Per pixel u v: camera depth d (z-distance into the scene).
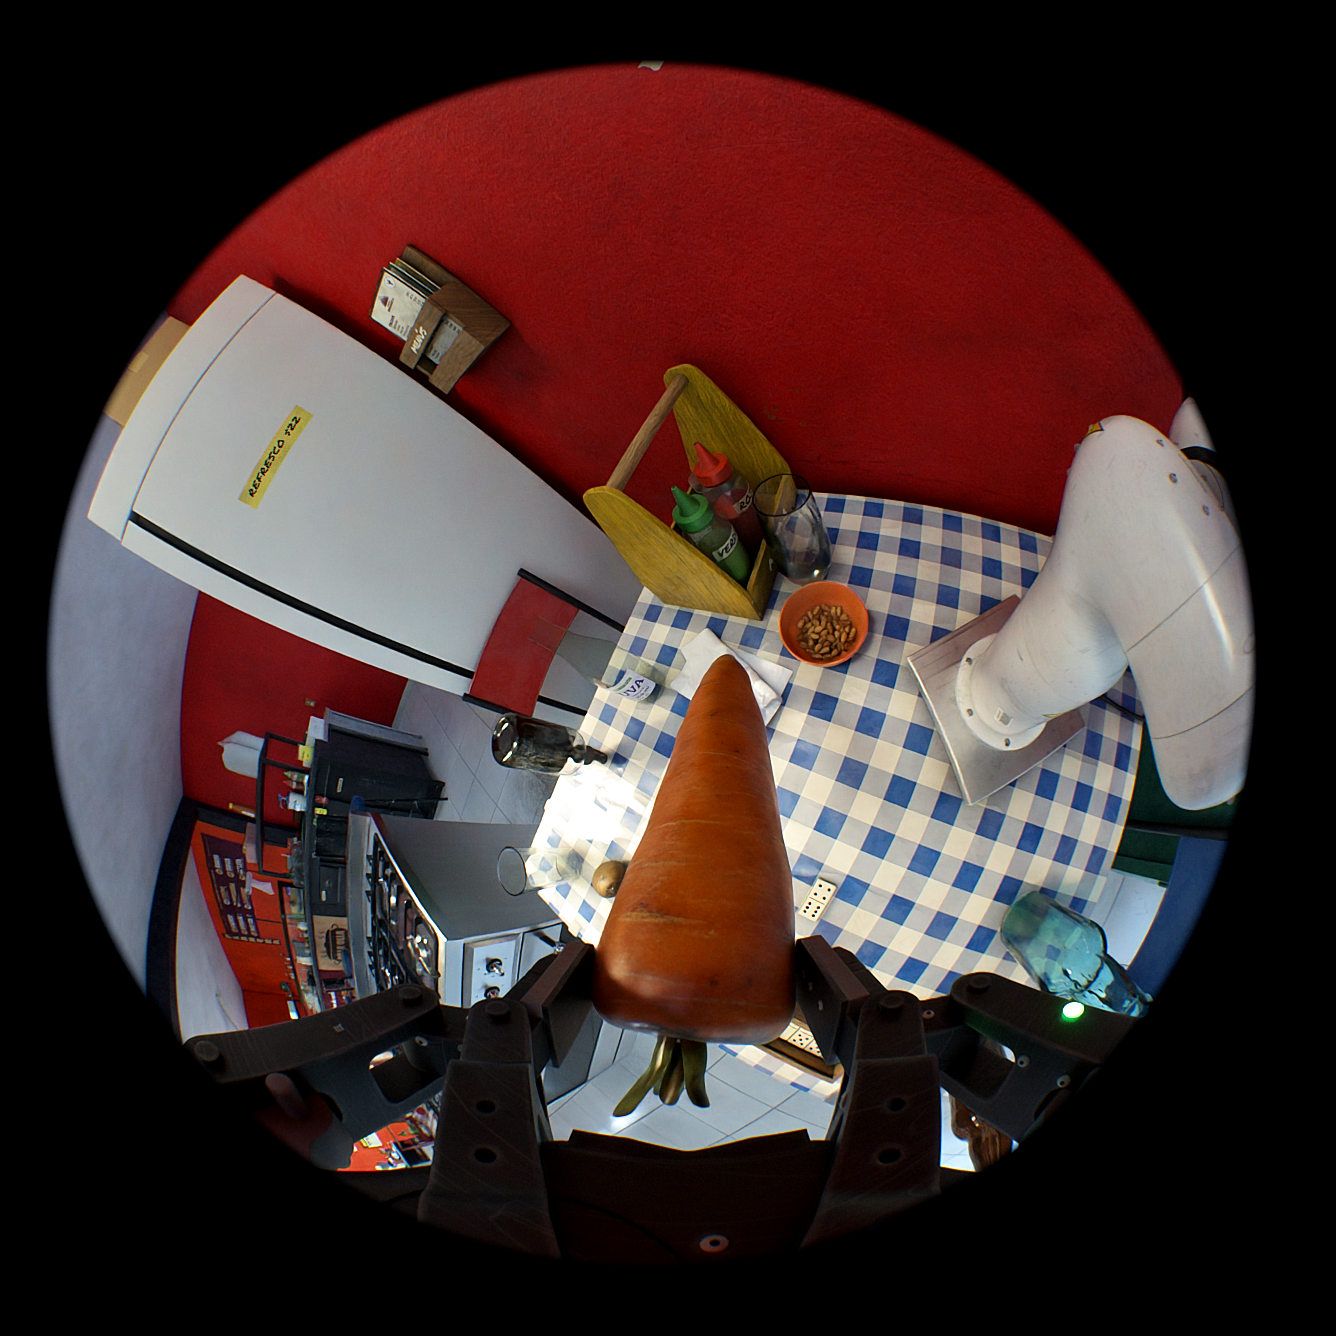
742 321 0.244
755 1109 0.491
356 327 0.278
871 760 0.315
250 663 1.742
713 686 0.187
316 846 1.095
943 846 0.236
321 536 0.402
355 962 0.515
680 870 0.082
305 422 0.289
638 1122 0.611
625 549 0.396
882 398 0.256
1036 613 0.117
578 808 0.512
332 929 1.414
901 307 0.137
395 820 0.747
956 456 0.258
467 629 0.698
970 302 0.083
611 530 0.358
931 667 0.289
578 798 0.519
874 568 0.373
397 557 0.534
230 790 1.596
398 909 0.507
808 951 0.063
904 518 0.362
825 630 0.375
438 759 2.358
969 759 0.238
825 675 0.375
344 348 0.269
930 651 0.294
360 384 0.337
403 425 0.443
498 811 1.745
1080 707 0.171
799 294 0.182
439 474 0.541
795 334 0.234
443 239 0.139
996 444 0.200
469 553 0.650
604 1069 0.640
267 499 0.291
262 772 1.251
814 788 0.341
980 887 0.192
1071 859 0.127
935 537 0.331
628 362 0.364
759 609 0.430
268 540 0.318
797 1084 0.178
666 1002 0.050
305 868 1.290
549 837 0.526
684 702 0.471
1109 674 0.071
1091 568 0.058
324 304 0.182
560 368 0.405
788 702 0.391
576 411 0.508
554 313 0.292
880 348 0.197
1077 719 0.163
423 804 2.091
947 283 0.082
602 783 0.503
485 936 0.426
